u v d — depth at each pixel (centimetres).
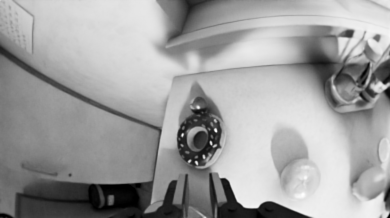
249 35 17.0
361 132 10.6
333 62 17.6
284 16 13.8
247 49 22.8
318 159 14.6
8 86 23.2
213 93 29.1
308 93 19.3
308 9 12.2
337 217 7.2
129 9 17.1
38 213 28.7
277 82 23.2
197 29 20.5
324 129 15.7
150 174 123.6
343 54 14.4
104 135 83.5
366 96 9.9
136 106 72.8
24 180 38.9
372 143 8.0
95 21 18.8
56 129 52.0
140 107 73.4
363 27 6.1
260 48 21.8
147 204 115.9
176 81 35.5
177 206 5.9
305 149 16.5
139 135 114.6
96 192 87.7
